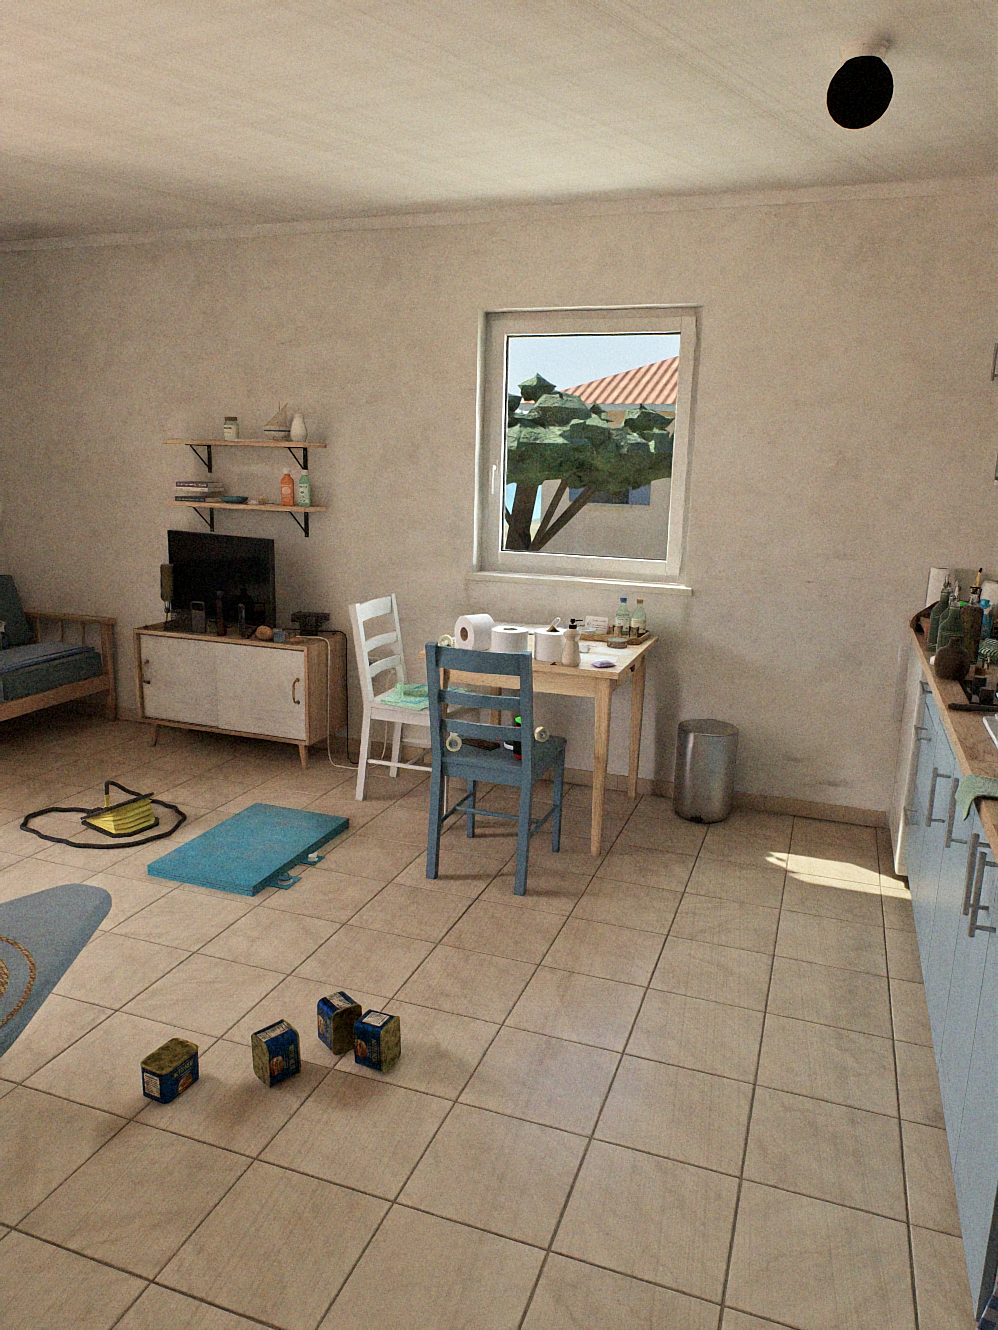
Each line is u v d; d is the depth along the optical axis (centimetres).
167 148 334.4
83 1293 171.5
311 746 492.3
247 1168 202.6
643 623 406.0
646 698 426.3
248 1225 187.5
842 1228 190.5
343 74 264.8
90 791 420.2
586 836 384.5
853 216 361.7
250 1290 173.0
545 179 360.0
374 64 257.4
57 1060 236.2
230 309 460.2
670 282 388.8
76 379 499.2
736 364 386.2
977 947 189.8
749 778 417.3
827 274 368.6
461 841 376.3
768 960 292.3
